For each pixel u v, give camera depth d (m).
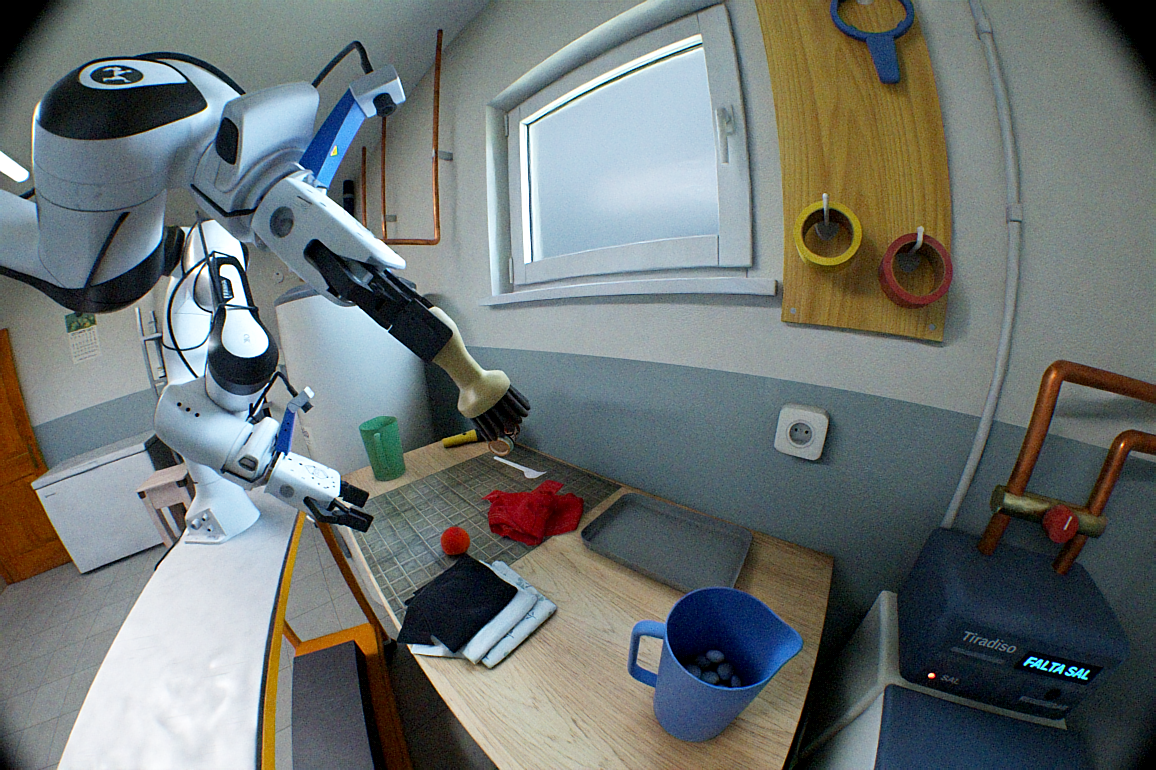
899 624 0.295
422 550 0.574
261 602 0.365
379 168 1.475
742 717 0.262
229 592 0.363
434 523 0.660
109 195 0.055
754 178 0.481
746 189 0.483
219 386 0.282
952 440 0.314
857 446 0.429
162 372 1.391
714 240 0.560
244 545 0.486
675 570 0.513
